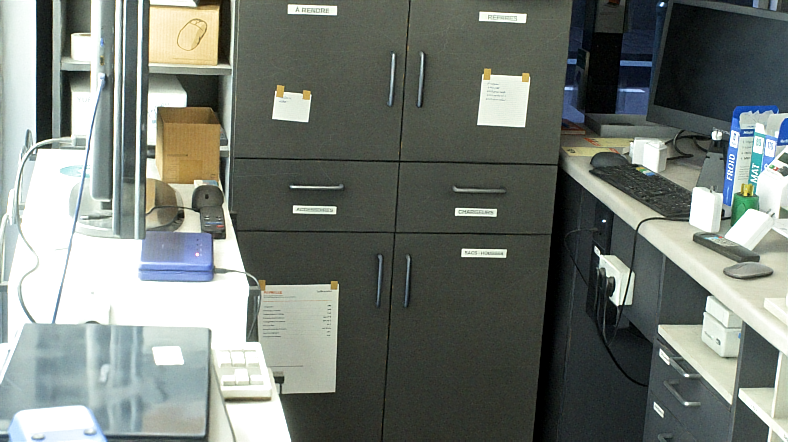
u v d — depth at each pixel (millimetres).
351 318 3948
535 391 4096
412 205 3896
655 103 4081
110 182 2546
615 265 3609
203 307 2548
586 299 4038
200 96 4235
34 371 1796
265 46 3722
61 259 2635
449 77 3825
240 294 2554
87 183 3091
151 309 2533
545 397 4274
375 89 3799
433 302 3976
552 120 3903
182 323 2549
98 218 2833
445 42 3799
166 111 3335
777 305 2777
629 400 4139
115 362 1841
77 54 3722
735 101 3894
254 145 3782
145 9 2431
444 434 4081
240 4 3685
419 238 3923
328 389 3988
